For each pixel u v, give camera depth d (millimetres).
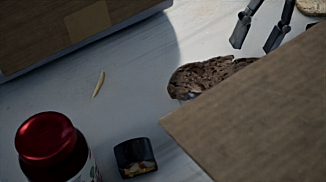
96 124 629
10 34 608
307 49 367
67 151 474
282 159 302
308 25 660
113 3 664
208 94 351
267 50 618
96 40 733
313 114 323
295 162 299
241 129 324
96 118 636
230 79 358
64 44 664
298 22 709
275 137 315
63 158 474
